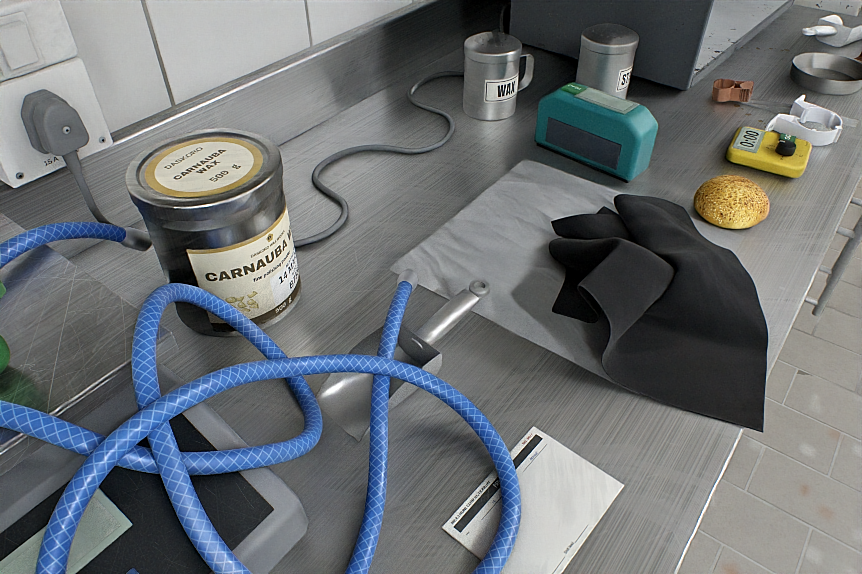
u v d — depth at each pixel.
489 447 0.444
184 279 0.505
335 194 0.694
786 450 1.512
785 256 0.625
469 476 0.444
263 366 0.398
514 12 0.990
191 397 0.351
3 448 0.333
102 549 0.337
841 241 2.115
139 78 0.620
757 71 0.951
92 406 0.369
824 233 0.653
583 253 0.579
